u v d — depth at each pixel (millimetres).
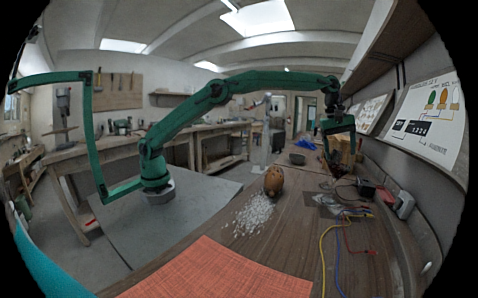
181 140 1593
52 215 671
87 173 1083
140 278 161
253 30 1847
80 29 634
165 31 1553
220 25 1593
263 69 3831
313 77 305
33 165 856
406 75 249
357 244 222
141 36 1519
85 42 964
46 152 1595
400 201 243
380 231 228
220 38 2026
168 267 203
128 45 1895
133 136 1102
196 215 455
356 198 418
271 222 359
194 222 419
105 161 874
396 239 160
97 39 917
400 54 221
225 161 2674
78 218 759
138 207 445
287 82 324
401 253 114
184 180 703
